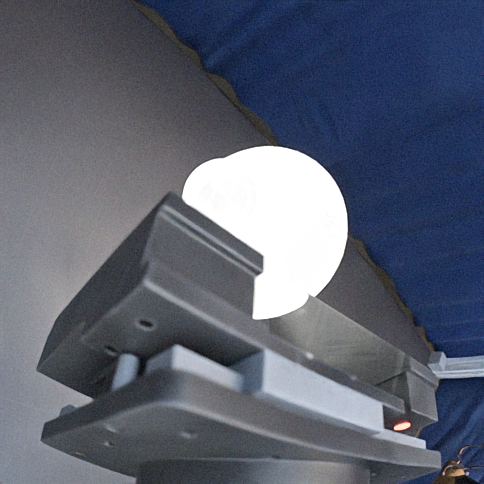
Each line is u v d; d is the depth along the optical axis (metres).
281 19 0.447
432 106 0.423
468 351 0.761
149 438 0.063
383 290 0.733
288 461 0.067
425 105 0.428
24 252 0.378
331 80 0.493
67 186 0.420
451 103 0.404
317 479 0.065
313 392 0.068
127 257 0.072
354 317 0.666
